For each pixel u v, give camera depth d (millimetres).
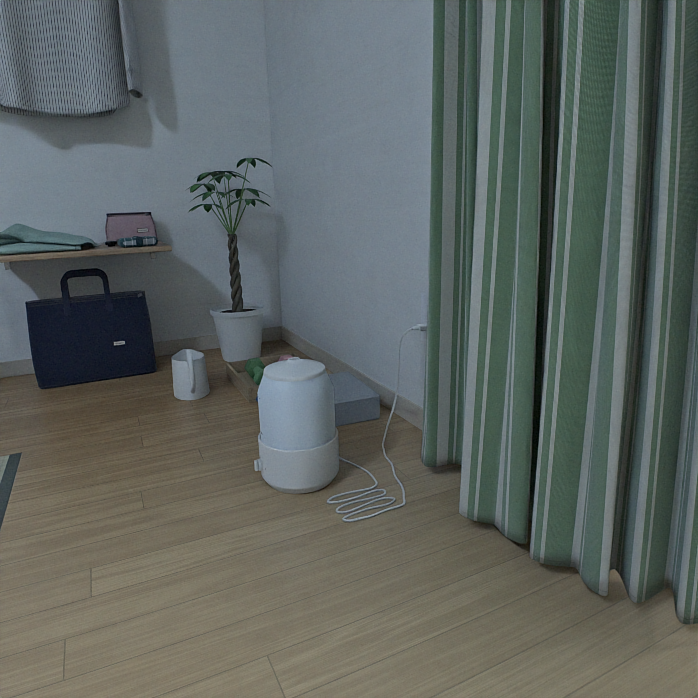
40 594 788
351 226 1561
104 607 761
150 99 1883
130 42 1672
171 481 1122
